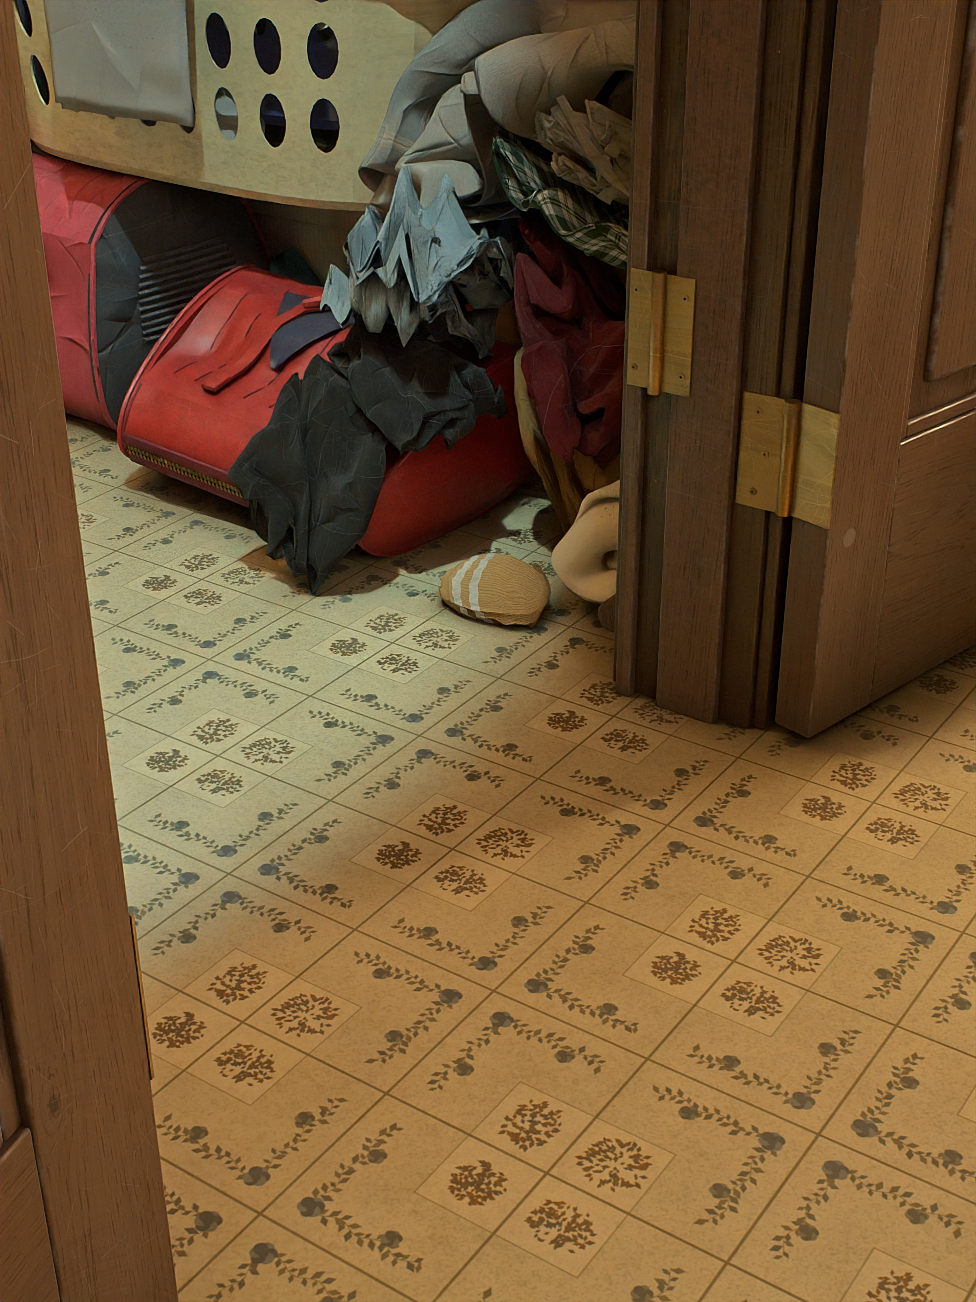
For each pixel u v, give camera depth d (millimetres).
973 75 1211
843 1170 981
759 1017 1096
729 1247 932
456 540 1729
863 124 1145
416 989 1121
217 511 1794
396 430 1572
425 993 1118
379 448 1567
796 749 1378
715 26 1170
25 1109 676
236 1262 924
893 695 1453
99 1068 721
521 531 1747
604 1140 1002
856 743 1386
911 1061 1060
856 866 1239
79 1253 733
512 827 1284
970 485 1403
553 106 1548
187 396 1781
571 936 1169
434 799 1317
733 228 1223
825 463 1261
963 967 1139
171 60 1707
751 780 1339
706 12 1170
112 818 696
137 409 1799
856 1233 940
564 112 1481
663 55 1212
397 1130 1010
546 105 1545
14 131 563
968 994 1115
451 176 1673
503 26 1689
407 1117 1019
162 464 1782
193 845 1265
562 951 1155
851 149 1158
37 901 655
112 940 713
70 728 656
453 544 1720
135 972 736
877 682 1412
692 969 1138
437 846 1262
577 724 1414
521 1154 993
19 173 569
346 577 1656
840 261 1195
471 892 1213
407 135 1710
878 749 1378
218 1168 984
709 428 1300
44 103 1964
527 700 1448
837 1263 922
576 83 1501
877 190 1174
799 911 1192
